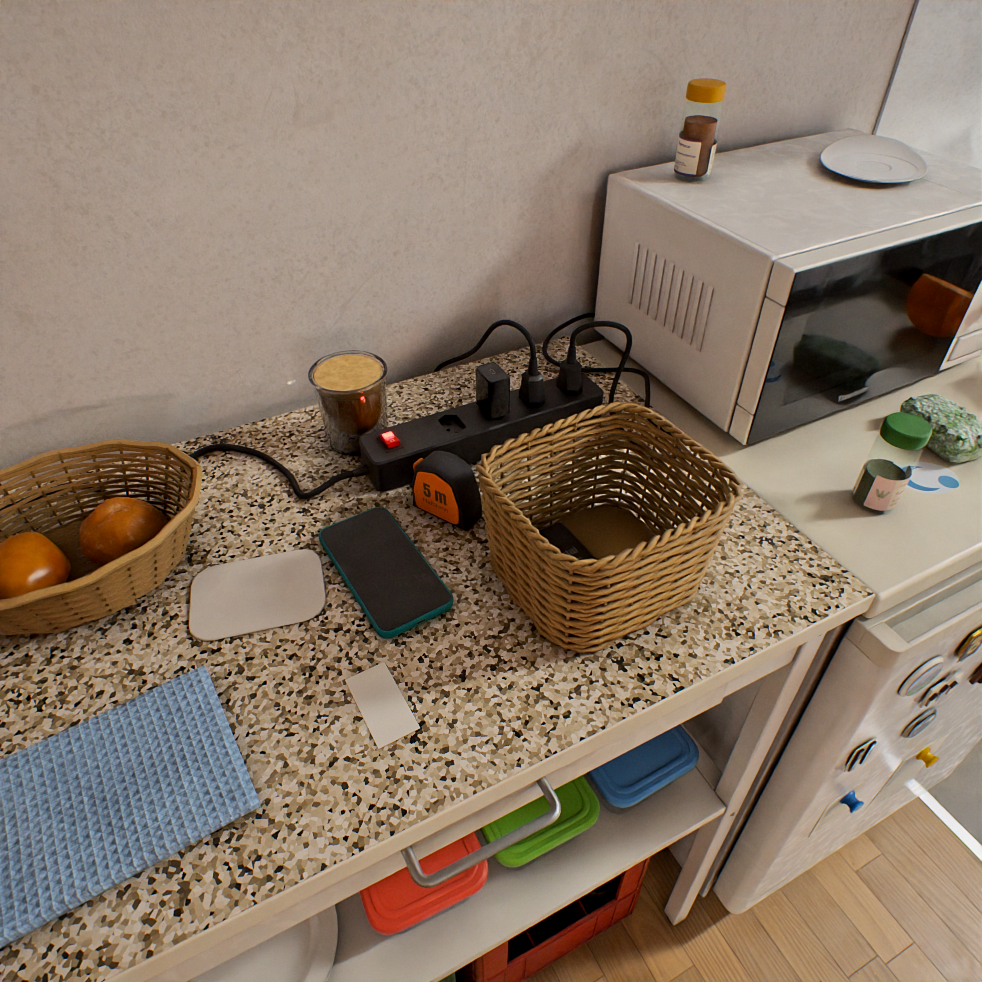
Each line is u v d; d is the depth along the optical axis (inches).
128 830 19.24
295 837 19.53
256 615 25.12
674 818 36.24
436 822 20.19
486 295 37.63
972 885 50.19
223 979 30.91
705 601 25.59
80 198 26.69
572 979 46.16
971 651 31.07
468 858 21.41
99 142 25.95
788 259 27.79
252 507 29.44
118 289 29.15
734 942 47.67
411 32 28.57
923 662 29.41
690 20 33.80
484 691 22.90
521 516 21.85
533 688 22.97
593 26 31.82
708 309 31.76
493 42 30.25
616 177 34.90
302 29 26.79
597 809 33.72
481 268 36.51
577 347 38.82
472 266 36.20
